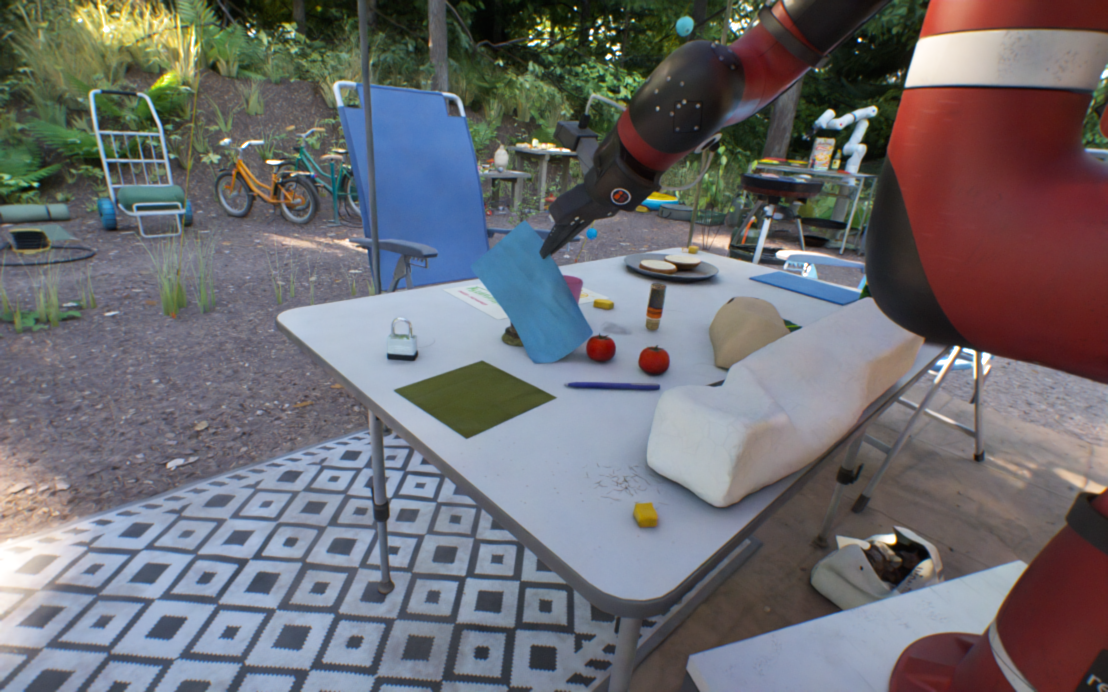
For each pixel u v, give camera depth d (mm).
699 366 861
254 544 1332
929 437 2119
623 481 562
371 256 1895
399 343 786
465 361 810
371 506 1493
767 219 3358
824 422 604
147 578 1213
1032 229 331
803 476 596
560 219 689
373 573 1280
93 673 1007
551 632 1165
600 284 1269
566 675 1077
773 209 3361
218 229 4507
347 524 1423
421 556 1337
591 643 1151
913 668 414
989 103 335
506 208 6412
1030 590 335
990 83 332
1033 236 330
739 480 519
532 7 9667
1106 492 318
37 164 5040
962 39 338
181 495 1479
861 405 668
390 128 1954
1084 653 295
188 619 1130
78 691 975
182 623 1120
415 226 2040
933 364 972
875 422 2202
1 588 1164
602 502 529
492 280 837
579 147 691
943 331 390
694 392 564
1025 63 321
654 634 1182
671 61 542
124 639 1077
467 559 1341
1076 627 300
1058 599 314
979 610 491
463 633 1147
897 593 1215
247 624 1127
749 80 578
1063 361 346
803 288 1358
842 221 6073
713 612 1255
